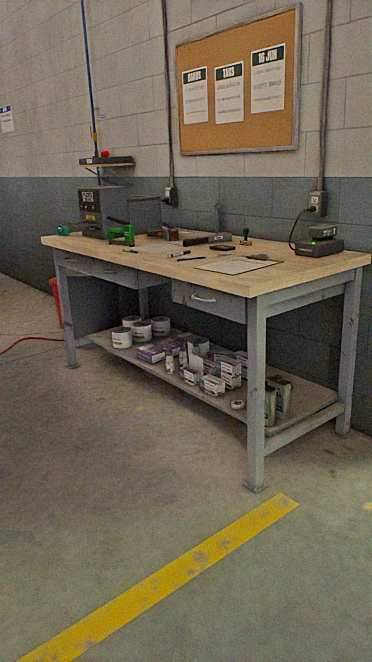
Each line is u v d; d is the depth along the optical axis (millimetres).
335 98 2102
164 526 1856
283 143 2350
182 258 2141
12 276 6100
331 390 2416
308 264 1968
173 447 2364
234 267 1957
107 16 3254
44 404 2845
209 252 2307
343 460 2204
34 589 1604
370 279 2178
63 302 3183
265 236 2611
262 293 1736
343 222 2217
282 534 1791
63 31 3744
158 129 3112
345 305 2197
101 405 2804
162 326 3234
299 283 1855
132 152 3401
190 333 3109
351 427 2460
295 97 2231
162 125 3071
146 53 3027
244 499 1983
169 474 2162
